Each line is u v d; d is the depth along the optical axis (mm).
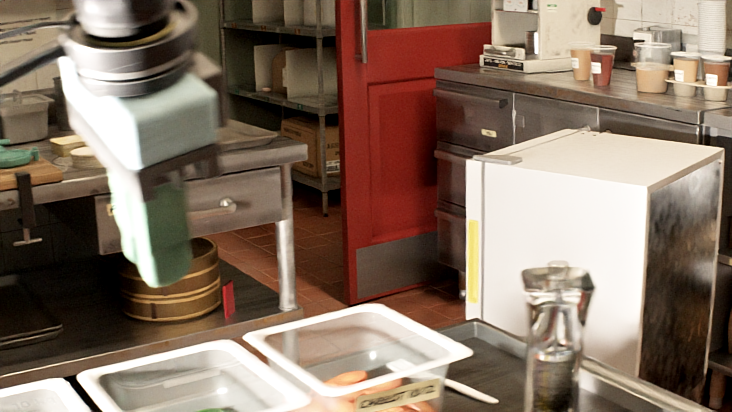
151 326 2220
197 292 2250
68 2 2597
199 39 5698
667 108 2654
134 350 2103
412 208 3811
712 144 2572
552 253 2116
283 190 2239
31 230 2669
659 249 2035
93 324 2233
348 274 3694
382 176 3697
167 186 517
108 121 472
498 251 2210
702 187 2195
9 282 2473
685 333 2252
